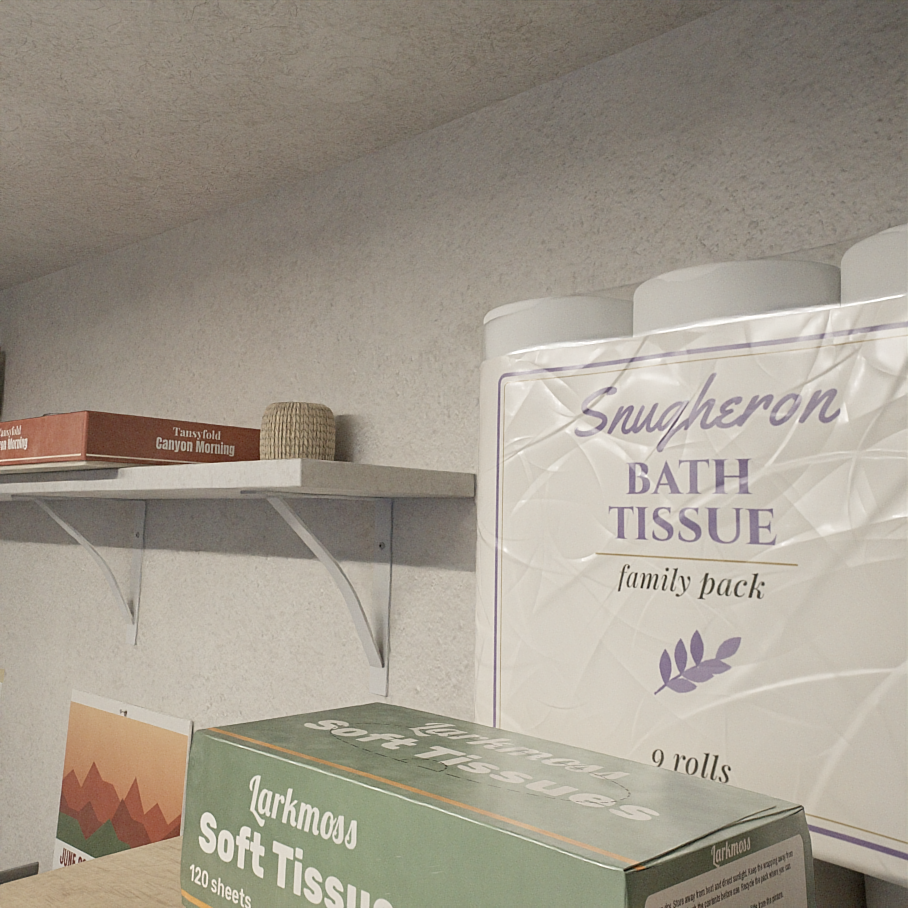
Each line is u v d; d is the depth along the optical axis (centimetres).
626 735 48.6
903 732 39.8
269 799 39.0
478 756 39.9
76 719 133.3
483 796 34.1
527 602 53.5
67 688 137.8
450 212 91.7
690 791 36.1
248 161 104.5
